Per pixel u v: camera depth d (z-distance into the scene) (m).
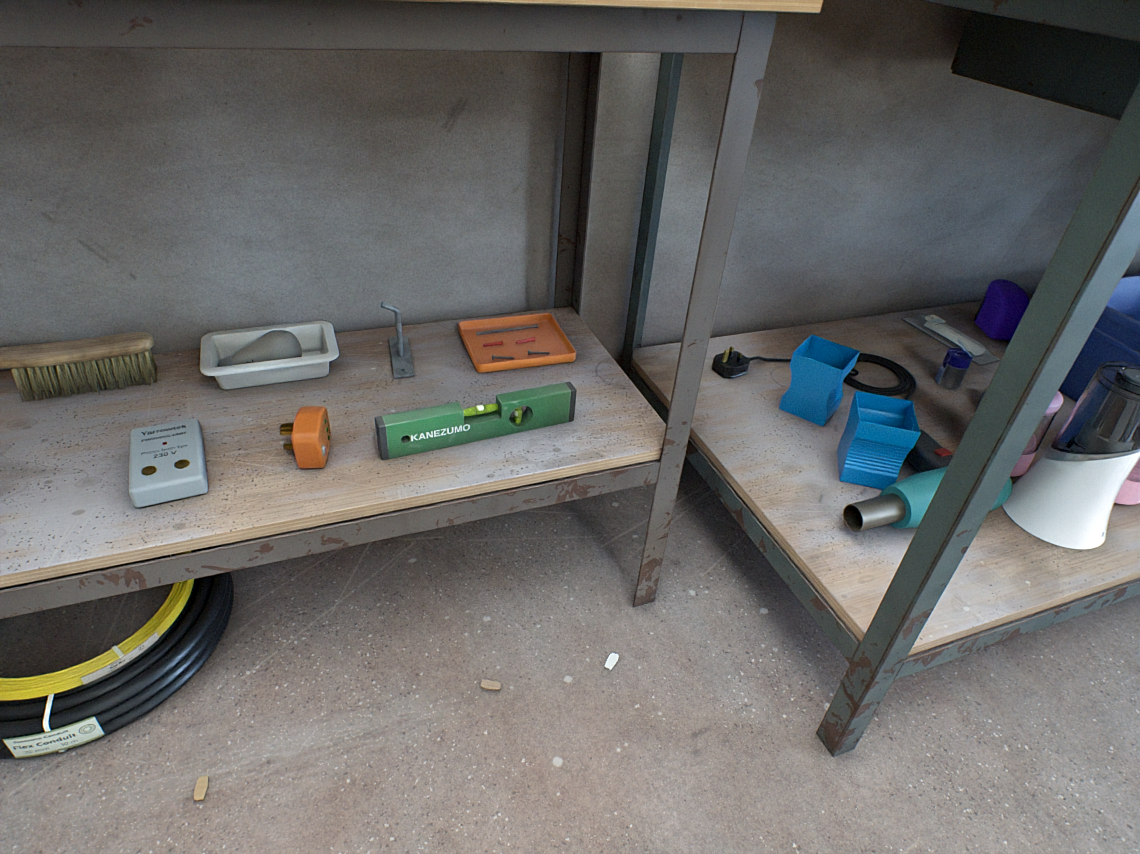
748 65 0.643
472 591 1.085
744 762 0.894
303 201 0.982
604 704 0.946
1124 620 1.124
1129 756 0.936
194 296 1.002
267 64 0.875
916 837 0.835
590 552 1.165
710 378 1.237
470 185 1.051
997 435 0.610
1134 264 1.751
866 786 0.880
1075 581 0.905
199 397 0.925
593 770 0.873
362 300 1.095
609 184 1.130
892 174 1.320
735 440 1.097
